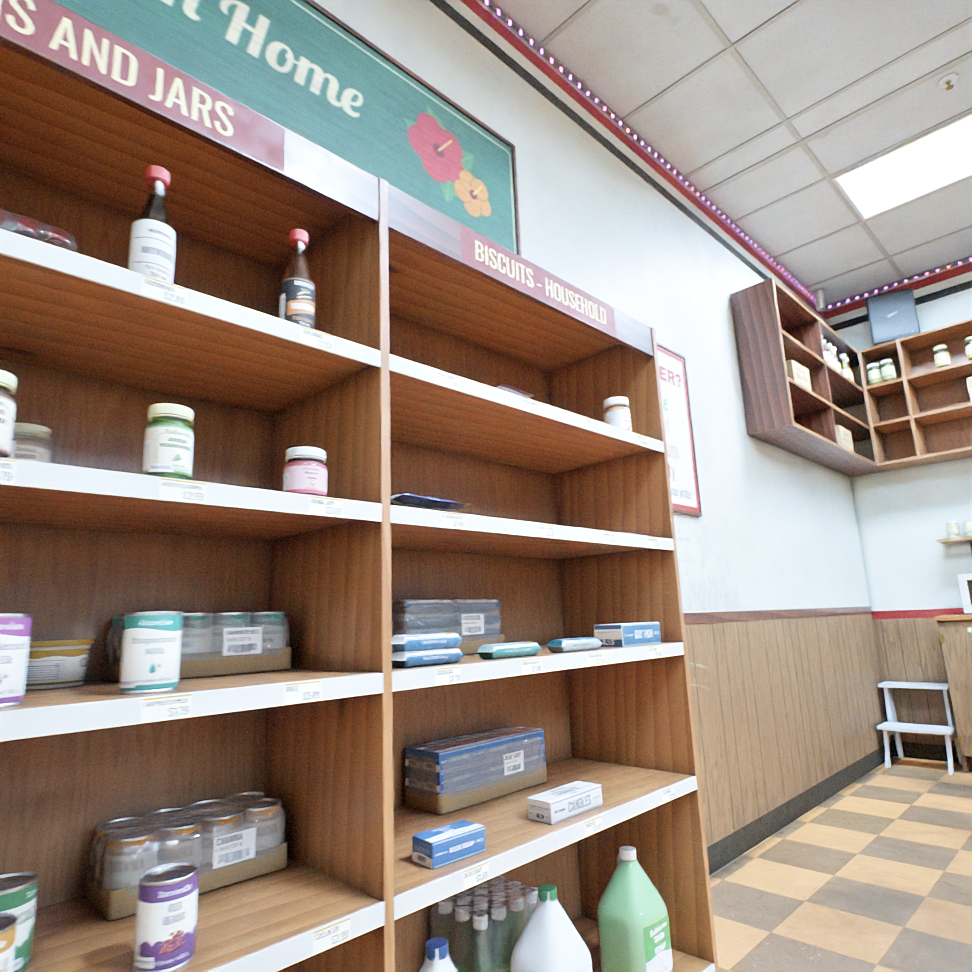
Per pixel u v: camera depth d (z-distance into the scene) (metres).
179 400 1.379
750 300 3.649
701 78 2.883
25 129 1.132
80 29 0.942
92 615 1.197
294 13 1.785
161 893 0.864
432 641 1.255
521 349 2.132
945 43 2.751
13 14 0.881
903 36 2.709
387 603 1.147
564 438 1.817
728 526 3.208
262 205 1.359
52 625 1.151
